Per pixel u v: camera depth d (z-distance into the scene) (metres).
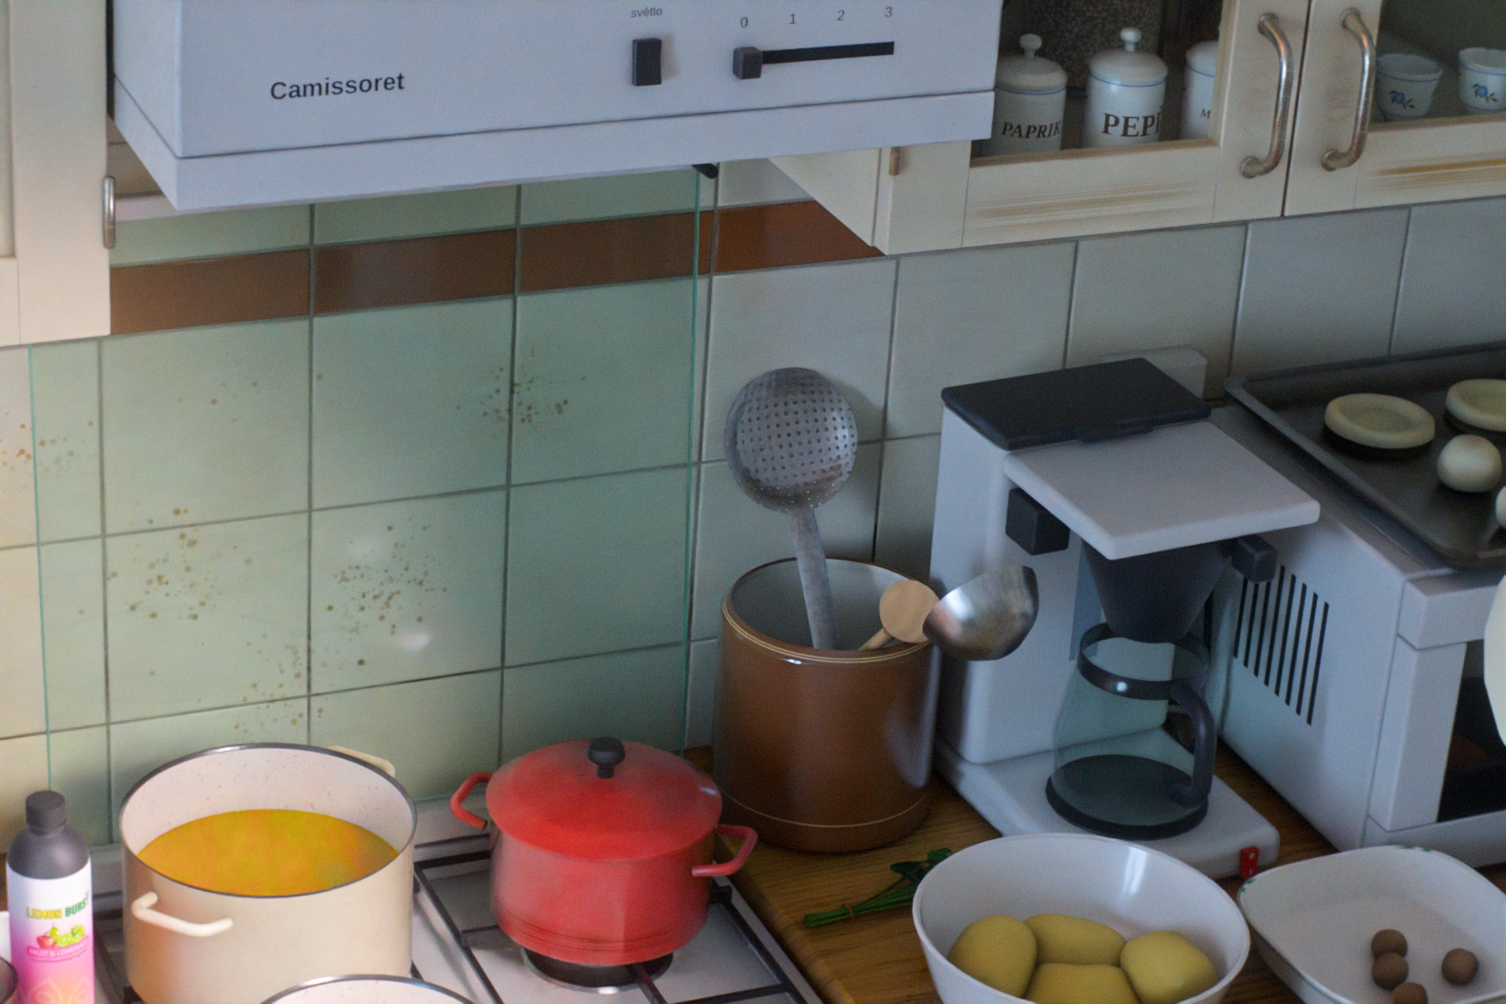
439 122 1.910
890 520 2.718
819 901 2.538
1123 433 2.550
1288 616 2.644
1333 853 2.641
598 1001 2.459
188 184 1.867
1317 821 2.640
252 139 1.871
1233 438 2.695
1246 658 2.711
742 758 2.587
